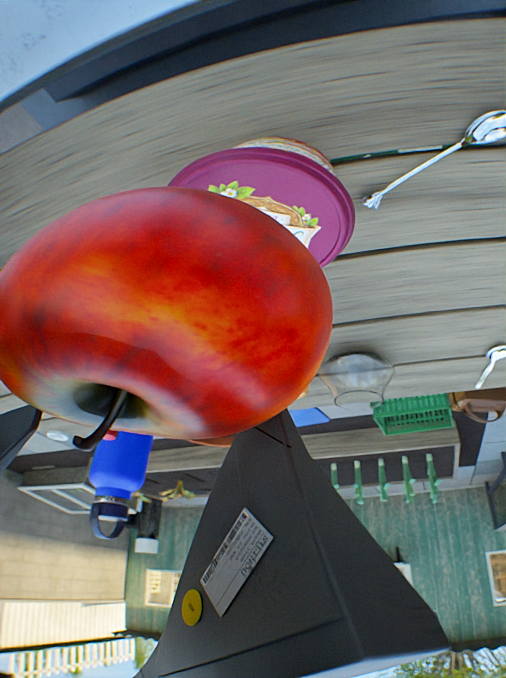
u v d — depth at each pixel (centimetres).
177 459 277.1
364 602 5.1
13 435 8.8
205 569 7.5
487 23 12.0
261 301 5.2
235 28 35.2
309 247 20.7
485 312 41.5
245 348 5.3
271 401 6.4
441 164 23.0
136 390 5.2
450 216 28.3
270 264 5.4
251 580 6.2
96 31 9.7
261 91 16.2
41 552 341.6
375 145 21.3
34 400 5.4
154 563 463.9
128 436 44.6
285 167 14.8
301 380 6.7
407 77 15.8
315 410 226.8
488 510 436.1
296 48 13.5
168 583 532.0
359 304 39.6
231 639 5.7
